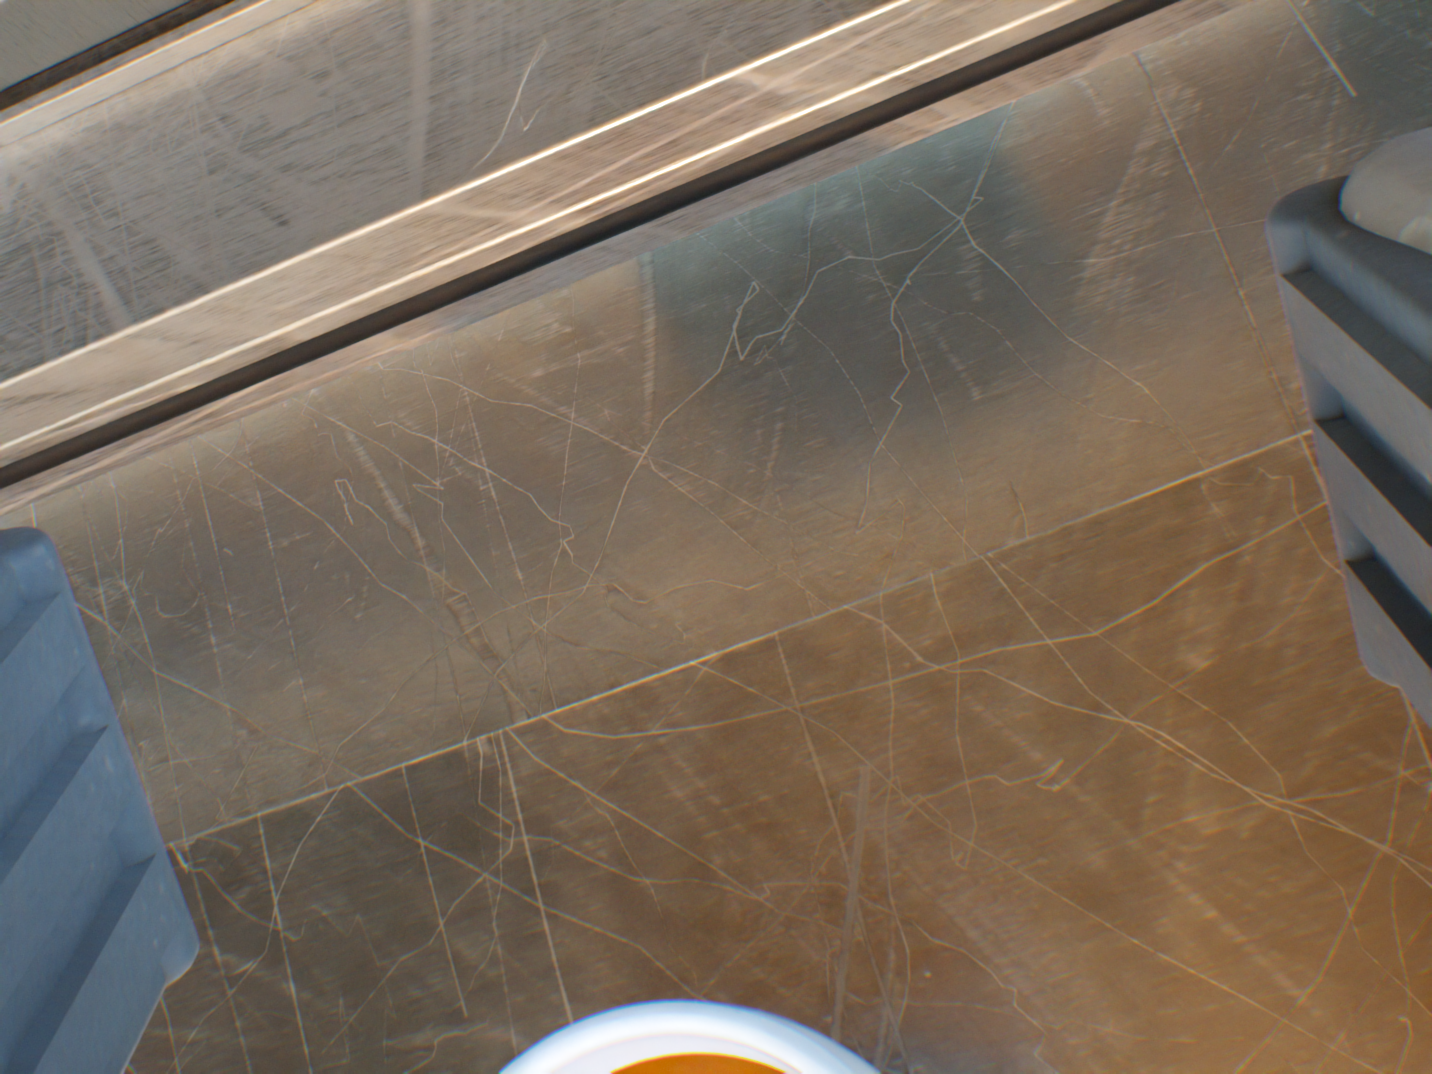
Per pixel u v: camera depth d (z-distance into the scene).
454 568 0.420
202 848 0.385
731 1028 0.280
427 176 0.346
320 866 0.375
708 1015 0.281
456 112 0.349
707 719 0.360
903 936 0.333
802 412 0.405
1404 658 0.064
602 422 0.420
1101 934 0.322
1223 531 0.339
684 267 0.427
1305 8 0.398
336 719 0.417
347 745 0.414
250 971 0.372
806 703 0.354
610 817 0.359
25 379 0.363
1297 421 0.369
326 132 0.358
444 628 0.416
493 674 0.408
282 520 0.439
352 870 0.373
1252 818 0.320
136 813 0.073
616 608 0.404
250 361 0.372
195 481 0.451
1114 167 0.401
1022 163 0.408
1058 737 0.337
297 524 0.437
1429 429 0.054
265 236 0.354
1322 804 0.317
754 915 0.344
